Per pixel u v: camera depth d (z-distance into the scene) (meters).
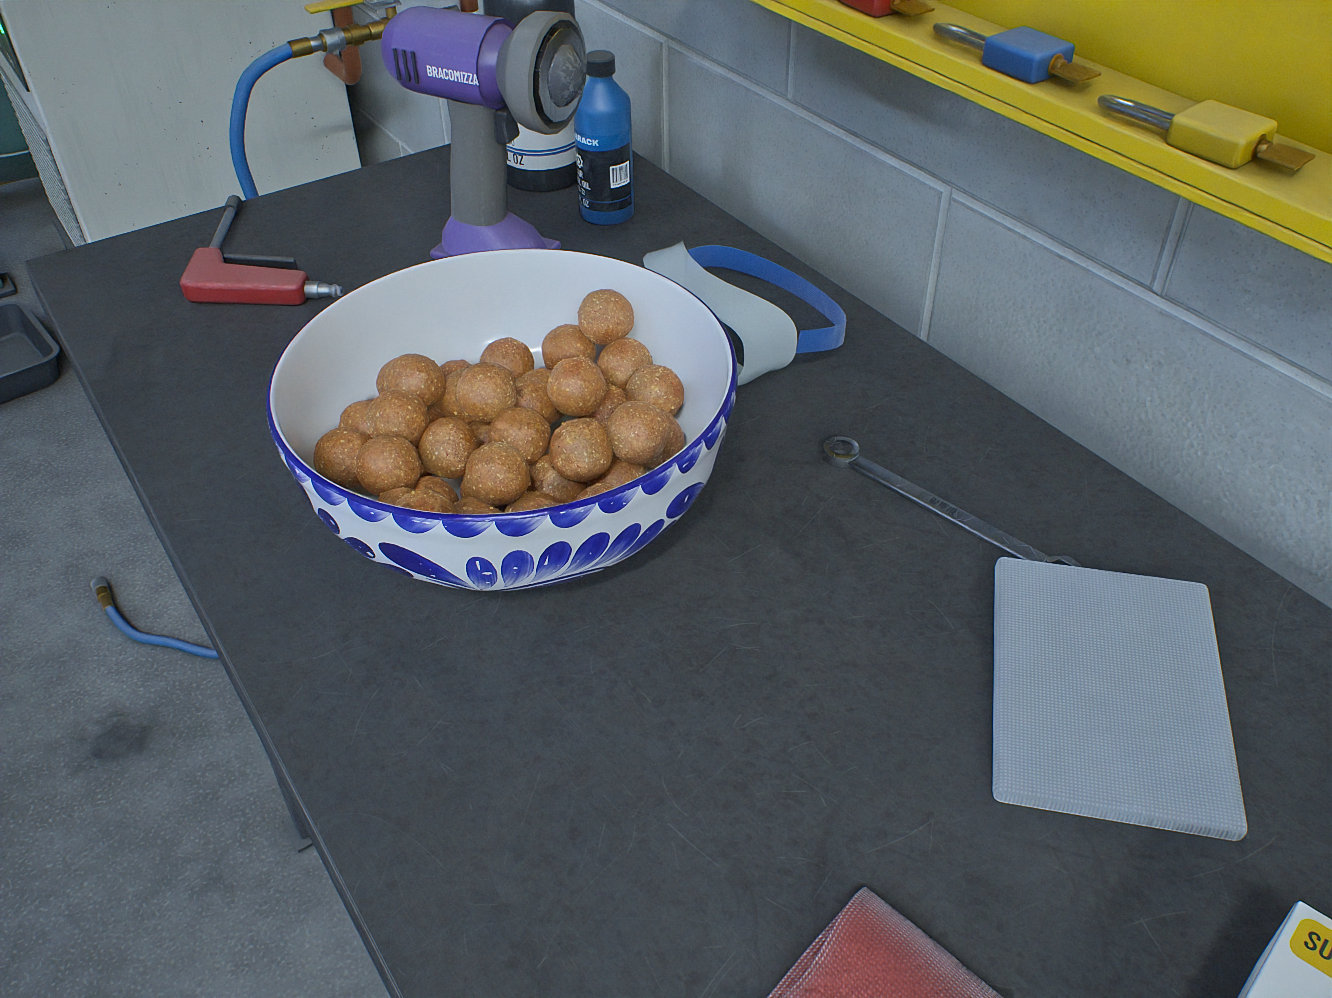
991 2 0.814
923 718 0.685
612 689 0.704
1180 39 0.706
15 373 2.416
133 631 1.943
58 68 1.669
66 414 2.427
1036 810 0.637
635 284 0.862
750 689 0.703
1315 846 0.618
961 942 0.580
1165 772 0.636
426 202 1.181
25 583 2.055
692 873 0.611
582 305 0.855
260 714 0.694
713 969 0.572
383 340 0.866
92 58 1.686
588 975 0.570
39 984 1.505
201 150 1.843
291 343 0.785
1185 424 0.827
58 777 1.746
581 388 0.798
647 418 0.757
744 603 0.756
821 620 0.744
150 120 1.776
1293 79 0.658
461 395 0.784
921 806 0.640
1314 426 0.743
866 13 0.830
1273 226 0.597
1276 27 0.655
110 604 1.986
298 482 0.713
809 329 0.996
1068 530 0.804
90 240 1.824
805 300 1.030
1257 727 0.676
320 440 0.771
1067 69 0.724
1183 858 0.614
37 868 1.632
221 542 0.807
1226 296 0.760
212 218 1.161
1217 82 0.697
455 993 0.564
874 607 0.752
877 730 0.679
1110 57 0.751
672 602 0.758
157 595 2.029
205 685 1.875
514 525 0.655
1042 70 0.729
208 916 1.573
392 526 0.665
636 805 0.643
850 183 1.033
